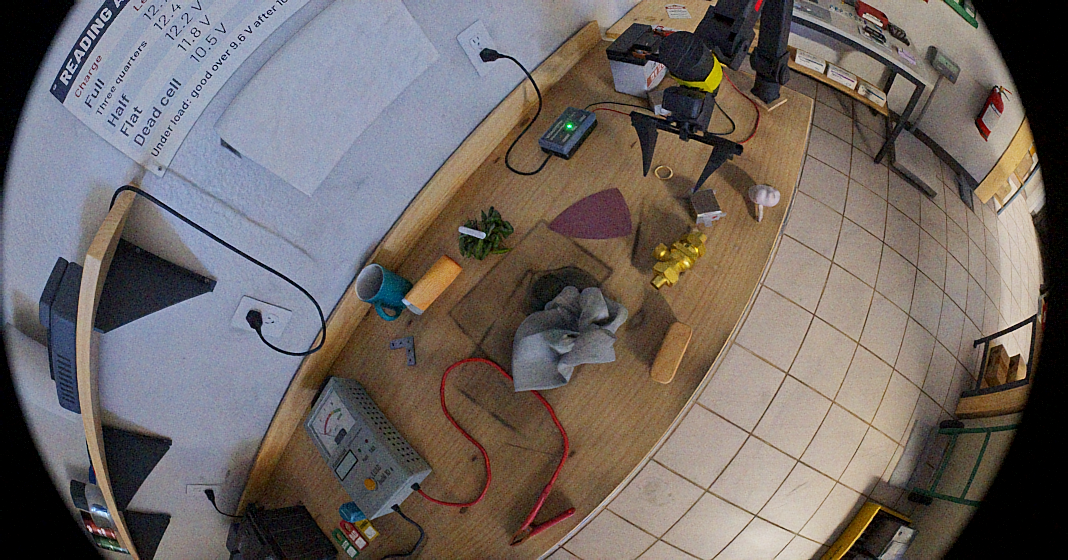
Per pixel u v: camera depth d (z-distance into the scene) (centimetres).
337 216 52.9
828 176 118.4
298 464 58.2
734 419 101.6
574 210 58.8
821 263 108.4
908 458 47.8
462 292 60.5
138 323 25.8
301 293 53.6
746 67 160.5
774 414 95.3
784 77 42.6
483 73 59.5
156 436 29.0
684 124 37.5
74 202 10.8
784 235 120.1
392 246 64.2
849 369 86.5
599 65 73.2
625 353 46.6
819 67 111.3
